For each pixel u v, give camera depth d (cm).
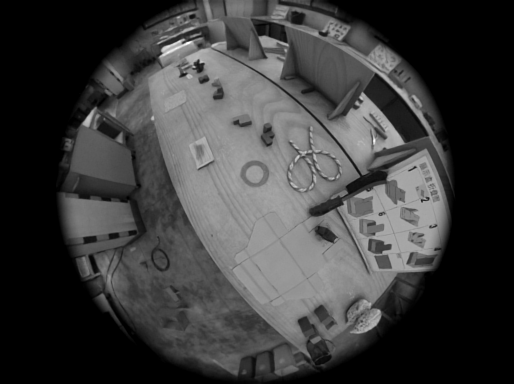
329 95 43.4
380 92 103.0
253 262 33.0
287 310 28.9
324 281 31.0
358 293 28.6
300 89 48.3
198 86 49.7
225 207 36.7
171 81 53.1
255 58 55.3
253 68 52.9
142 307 82.8
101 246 55.7
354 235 32.7
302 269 32.2
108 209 70.2
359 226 31.1
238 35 47.7
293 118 43.8
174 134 42.8
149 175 122.8
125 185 91.5
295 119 43.7
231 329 84.0
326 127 43.2
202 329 82.2
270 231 35.0
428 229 12.6
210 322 85.8
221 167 39.4
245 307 92.3
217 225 35.5
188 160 40.1
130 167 107.7
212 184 38.2
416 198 14.9
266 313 28.7
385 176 20.1
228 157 40.1
